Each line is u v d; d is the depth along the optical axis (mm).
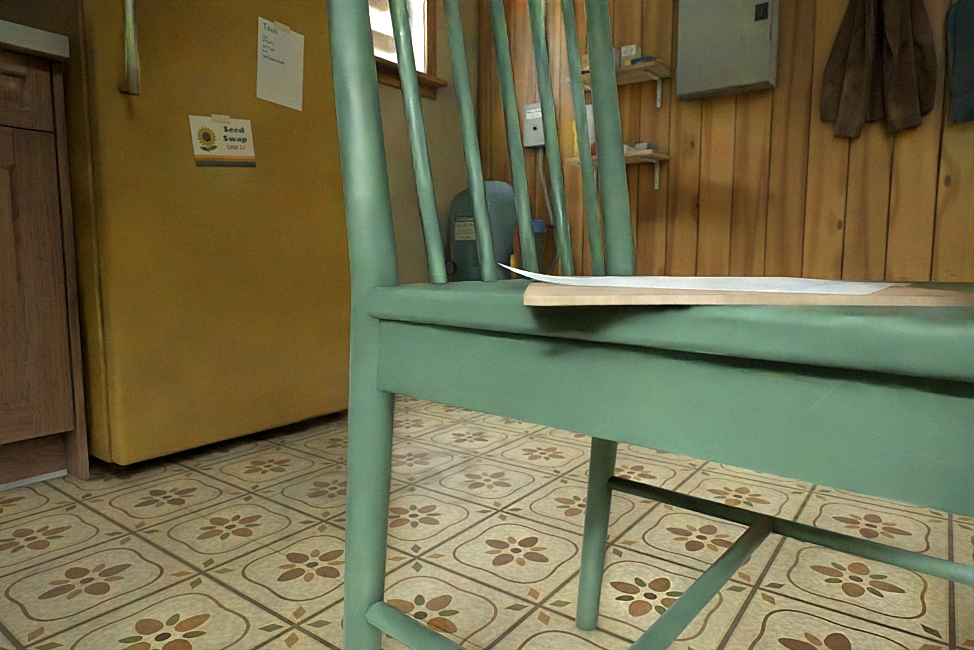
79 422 1312
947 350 212
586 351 328
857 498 1226
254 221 1495
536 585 899
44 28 1334
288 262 1580
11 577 919
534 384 352
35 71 1212
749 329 257
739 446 279
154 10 1281
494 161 3226
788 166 2402
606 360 320
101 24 1204
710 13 2427
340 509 1169
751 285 369
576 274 2992
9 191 1197
